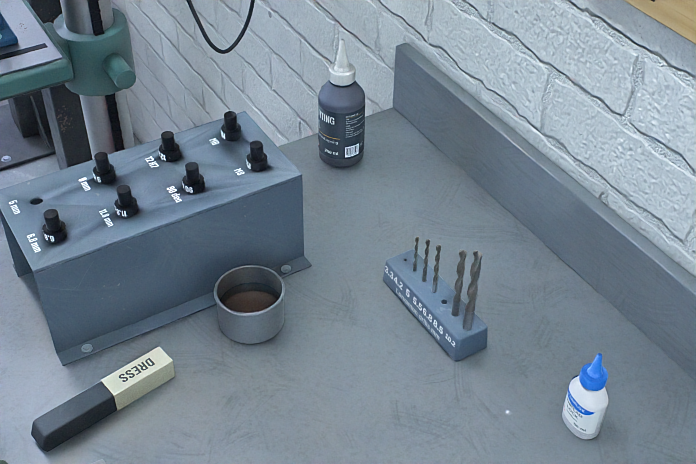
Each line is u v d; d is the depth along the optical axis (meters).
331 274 1.118
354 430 0.955
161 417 0.963
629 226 1.037
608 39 0.974
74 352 1.021
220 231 1.041
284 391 0.990
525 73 1.112
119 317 1.037
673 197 0.971
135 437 0.945
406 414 0.970
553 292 1.102
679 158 0.945
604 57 0.988
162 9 2.198
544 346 1.041
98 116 1.697
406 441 0.946
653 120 0.958
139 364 0.981
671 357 1.028
